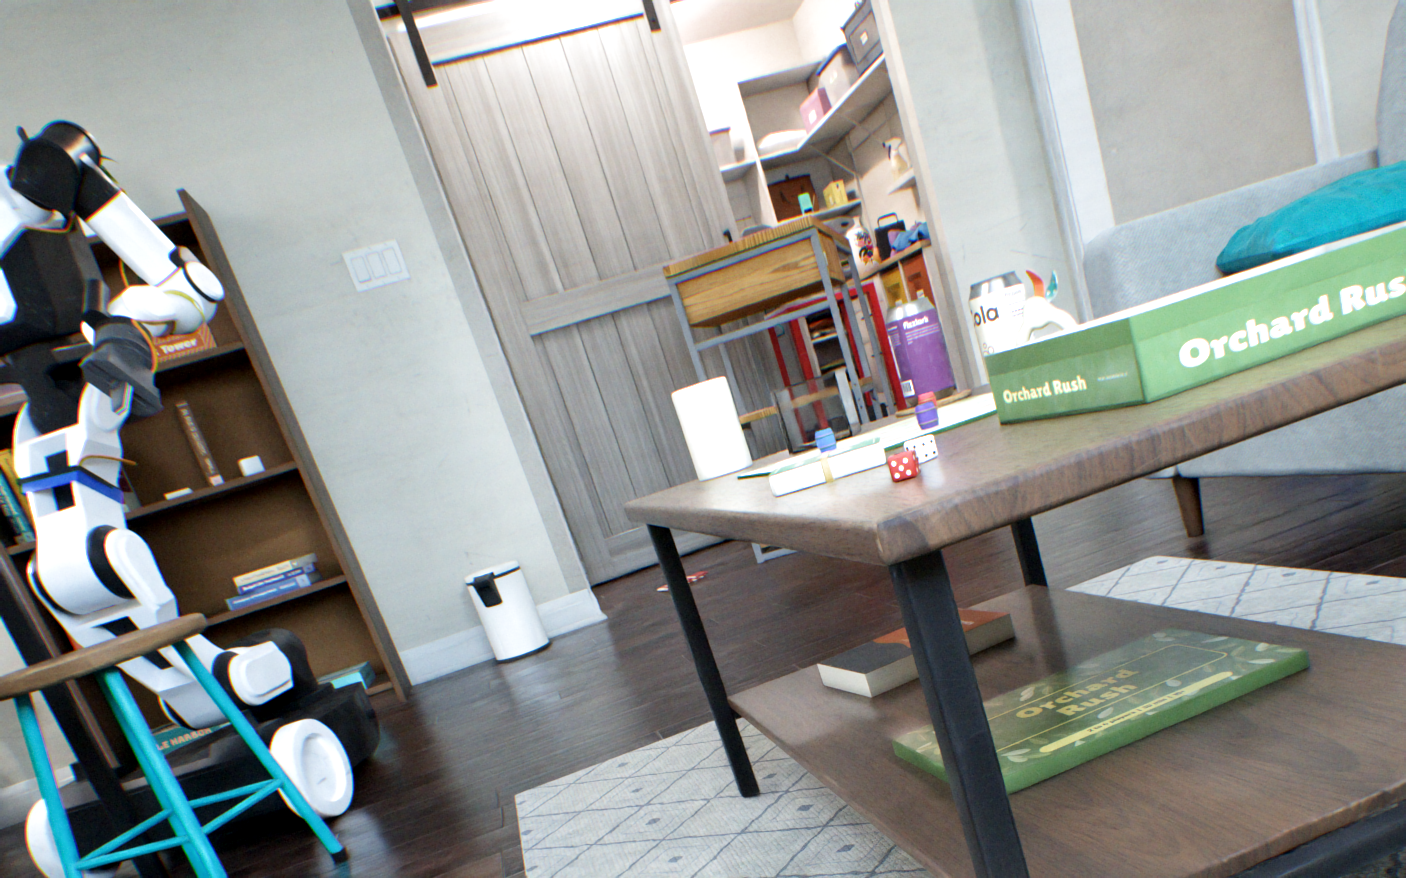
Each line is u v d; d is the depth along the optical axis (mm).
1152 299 2102
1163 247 2086
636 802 1727
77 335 3179
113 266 3167
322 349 3376
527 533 3655
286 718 2528
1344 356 616
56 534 2119
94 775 2045
